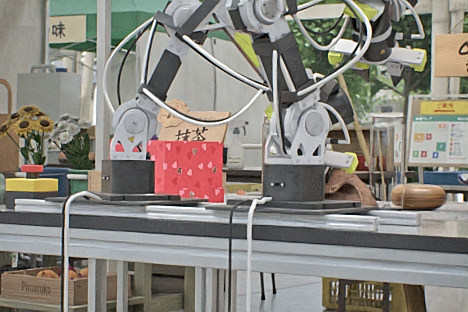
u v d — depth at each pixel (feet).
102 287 11.746
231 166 19.136
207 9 6.979
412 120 39.003
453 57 9.574
